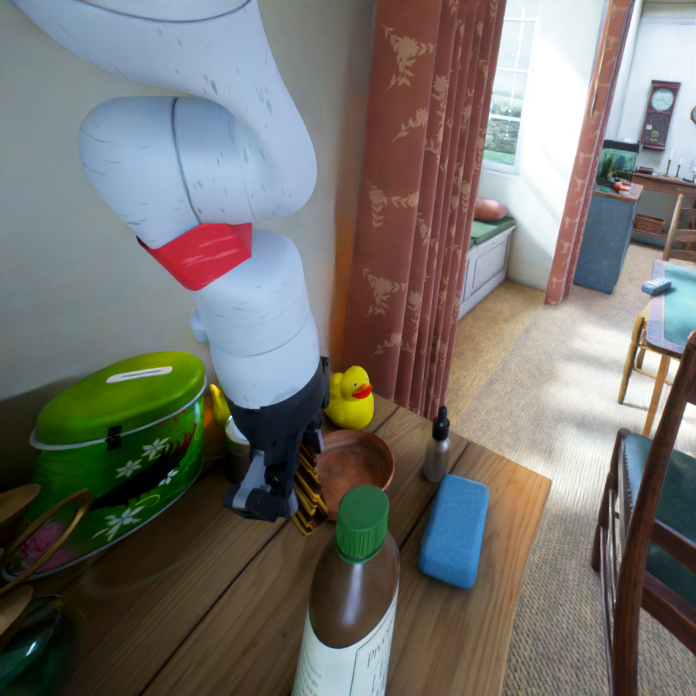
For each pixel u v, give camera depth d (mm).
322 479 507
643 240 5204
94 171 206
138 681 382
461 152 944
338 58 749
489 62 999
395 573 307
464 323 2612
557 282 2971
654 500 754
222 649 385
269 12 609
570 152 3017
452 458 571
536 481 553
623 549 830
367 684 300
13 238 447
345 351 880
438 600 411
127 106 210
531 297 3134
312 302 820
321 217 793
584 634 1156
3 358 468
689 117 4785
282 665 375
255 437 330
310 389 334
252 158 220
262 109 200
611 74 2641
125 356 538
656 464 732
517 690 1055
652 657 1166
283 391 310
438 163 838
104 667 391
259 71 195
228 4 169
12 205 441
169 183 209
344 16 741
